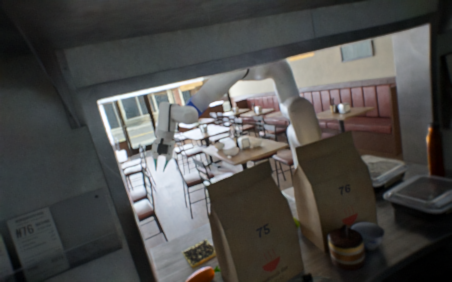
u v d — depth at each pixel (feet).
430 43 3.265
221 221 2.053
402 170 3.356
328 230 2.472
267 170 2.327
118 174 2.055
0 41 1.416
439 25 3.265
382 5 2.928
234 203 2.151
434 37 3.275
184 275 2.666
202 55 2.219
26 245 1.847
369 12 2.868
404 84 3.640
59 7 1.156
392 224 2.650
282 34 2.487
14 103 1.769
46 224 1.889
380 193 3.263
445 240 2.380
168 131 3.126
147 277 2.230
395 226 2.611
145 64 2.057
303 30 2.570
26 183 1.843
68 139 1.914
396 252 2.289
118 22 1.562
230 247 2.021
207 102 3.420
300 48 2.564
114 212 2.087
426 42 3.280
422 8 3.156
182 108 3.099
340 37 2.735
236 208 2.134
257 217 2.134
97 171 2.009
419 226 2.538
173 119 3.125
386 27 2.969
